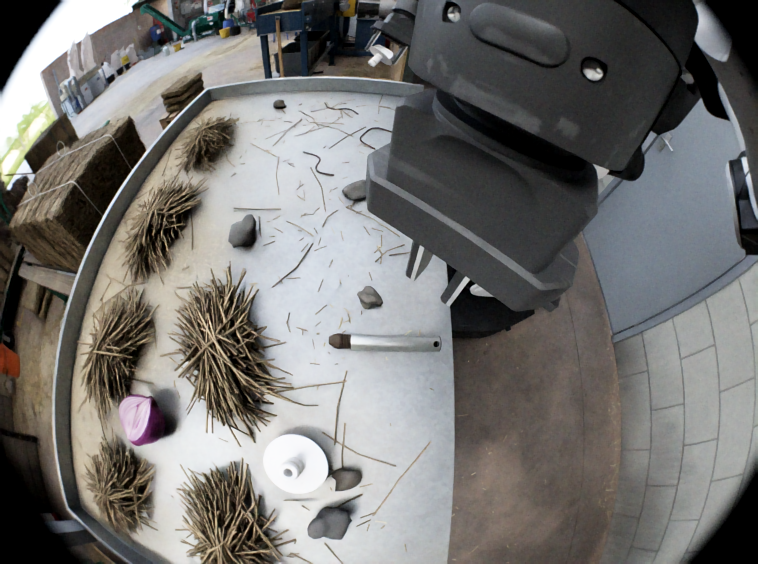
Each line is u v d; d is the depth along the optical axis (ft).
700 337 1.899
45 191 0.990
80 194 1.159
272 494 0.740
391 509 0.770
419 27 0.166
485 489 2.775
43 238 1.086
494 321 3.446
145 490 0.538
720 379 1.230
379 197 0.403
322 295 1.171
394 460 0.878
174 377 0.889
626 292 3.893
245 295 1.122
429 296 1.229
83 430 0.567
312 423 0.914
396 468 0.862
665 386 2.451
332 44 7.269
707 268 1.878
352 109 1.943
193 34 12.743
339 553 0.637
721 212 1.464
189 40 13.891
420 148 0.301
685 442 1.496
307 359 1.033
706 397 1.424
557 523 2.359
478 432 3.212
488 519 2.523
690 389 1.847
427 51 0.170
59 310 2.743
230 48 10.424
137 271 1.079
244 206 1.354
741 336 0.967
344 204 1.427
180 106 5.463
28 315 2.219
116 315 0.821
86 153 1.247
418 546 0.681
